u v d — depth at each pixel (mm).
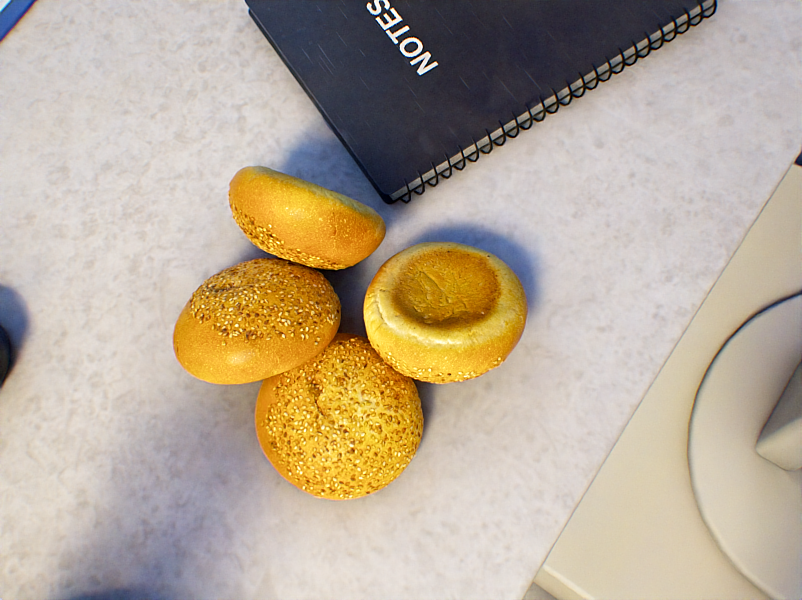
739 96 439
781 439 475
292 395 361
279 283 364
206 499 380
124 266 427
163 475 385
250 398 396
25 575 374
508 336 358
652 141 433
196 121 457
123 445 392
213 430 392
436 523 369
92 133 458
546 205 424
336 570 365
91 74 472
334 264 378
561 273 410
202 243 429
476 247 395
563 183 428
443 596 358
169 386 401
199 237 430
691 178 424
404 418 361
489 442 381
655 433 535
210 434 391
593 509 520
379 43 453
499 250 416
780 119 433
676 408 540
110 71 472
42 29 486
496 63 443
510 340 359
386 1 463
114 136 456
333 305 375
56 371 408
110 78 470
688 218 416
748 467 511
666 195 421
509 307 365
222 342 350
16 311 421
